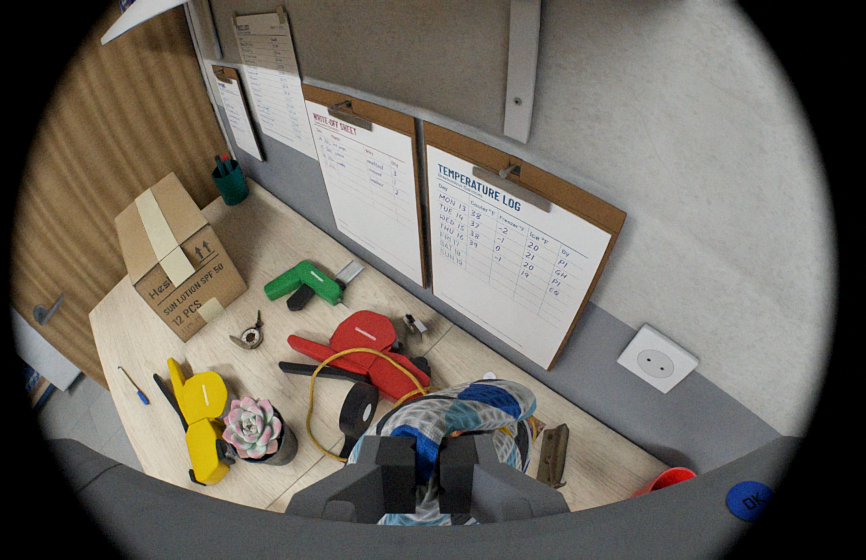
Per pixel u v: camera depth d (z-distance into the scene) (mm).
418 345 649
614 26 195
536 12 220
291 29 433
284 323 687
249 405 485
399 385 561
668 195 255
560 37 232
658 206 269
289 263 778
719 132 187
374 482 81
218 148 951
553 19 224
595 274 353
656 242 291
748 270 226
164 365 629
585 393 525
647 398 424
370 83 415
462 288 547
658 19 167
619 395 466
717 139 192
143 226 600
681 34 162
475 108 342
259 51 516
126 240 580
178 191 657
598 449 508
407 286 716
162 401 579
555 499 64
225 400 546
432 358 632
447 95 354
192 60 723
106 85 555
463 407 122
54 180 544
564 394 571
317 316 694
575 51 233
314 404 586
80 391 1452
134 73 606
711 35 145
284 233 836
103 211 724
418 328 587
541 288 425
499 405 139
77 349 780
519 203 366
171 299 589
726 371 296
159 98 710
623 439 511
